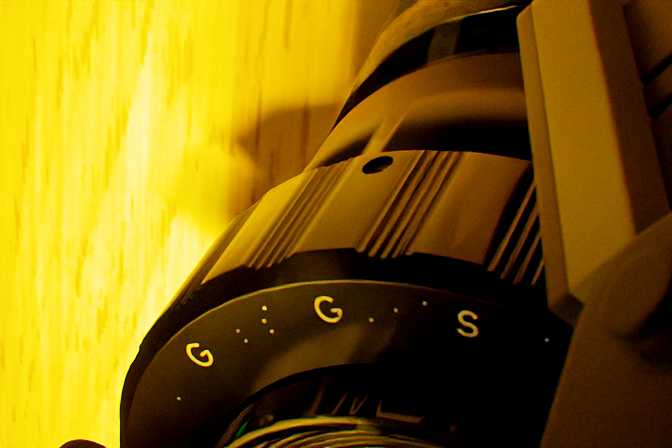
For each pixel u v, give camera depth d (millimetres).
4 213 203
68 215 198
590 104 92
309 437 111
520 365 102
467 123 121
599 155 88
